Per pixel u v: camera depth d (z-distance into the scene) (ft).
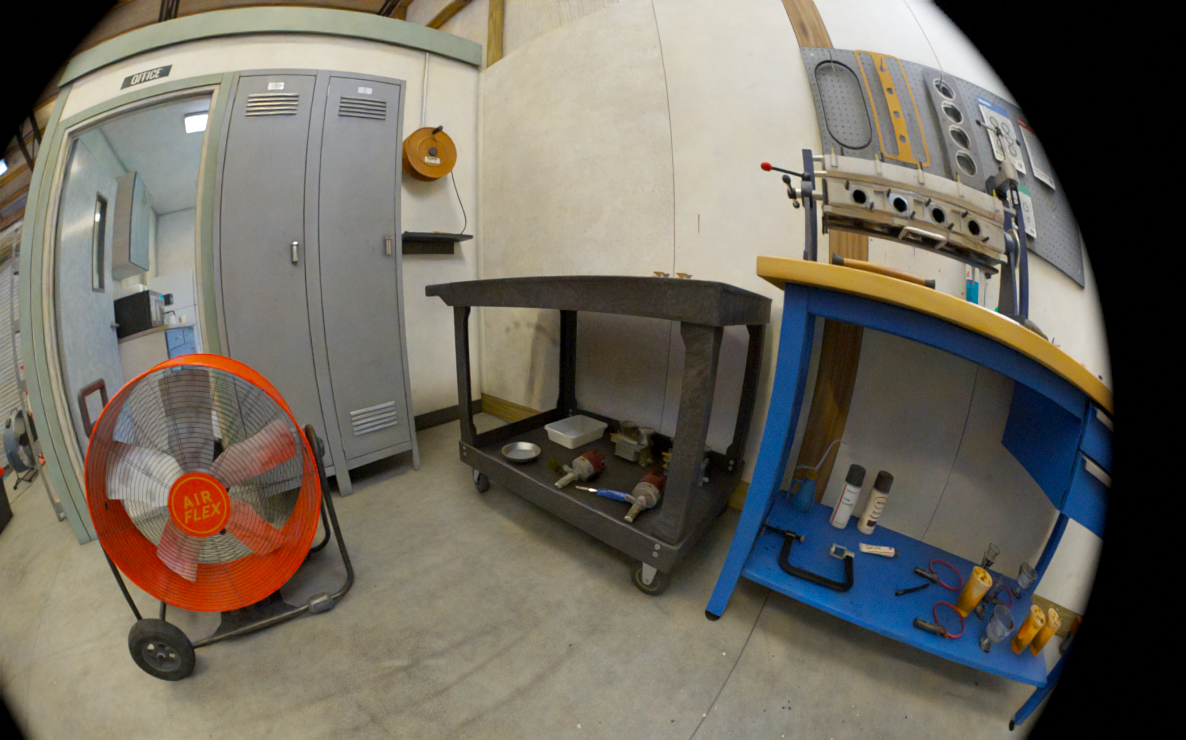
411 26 3.680
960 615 1.118
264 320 3.357
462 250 6.538
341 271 3.846
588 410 5.792
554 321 5.811
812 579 2.120
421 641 2.628
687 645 2.495
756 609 2.716
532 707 2.092
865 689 1.514
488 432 4.893
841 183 1.391
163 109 2.458
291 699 1.867
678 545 2.610
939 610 1.323
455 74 4.882
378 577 3.312
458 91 5.108
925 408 2.145
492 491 4.947
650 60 2.999
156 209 6.754
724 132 2.889
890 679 1.455
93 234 2.388
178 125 3.334
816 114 1.971
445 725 1.921
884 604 1.678
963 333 0.885
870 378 2.624
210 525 1.999
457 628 2.789
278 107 2.404
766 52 1.916
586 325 5.363
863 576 2.029
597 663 2.438
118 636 1.586
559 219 5.113
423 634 2.700
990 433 1.448
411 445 5.287
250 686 1.848
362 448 4.731
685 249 3.871
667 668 2.314
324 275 3.712
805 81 1.819
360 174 3.532
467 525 4.213
